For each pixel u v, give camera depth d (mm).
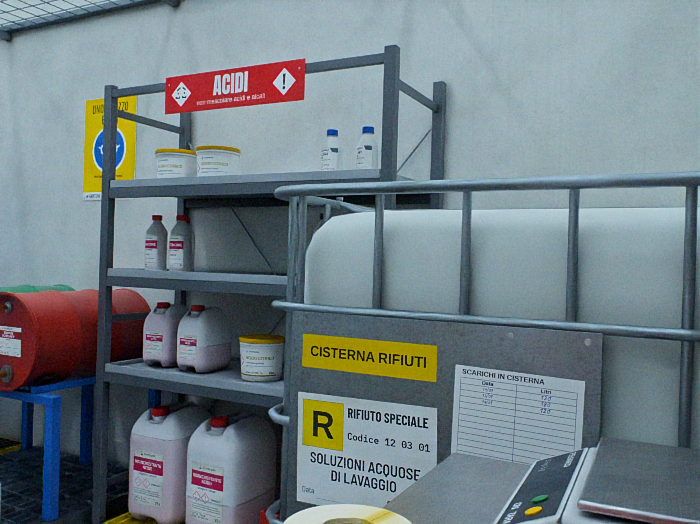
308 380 1178
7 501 2601
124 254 3101
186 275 2312
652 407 947
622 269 971
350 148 2539
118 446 3105
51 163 3352
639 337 931
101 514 2509
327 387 1160
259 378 2311
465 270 1063
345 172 2017
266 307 2716
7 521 2401
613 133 2093
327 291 1216
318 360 1169
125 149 3102
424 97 2199
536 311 1027
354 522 496
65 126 3306
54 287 3099
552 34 2186
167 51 2990
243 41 2788
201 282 2279
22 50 3471
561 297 1010
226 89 2233
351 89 2541
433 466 1065
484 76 2294
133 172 3076
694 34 1989
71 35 3293
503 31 2264
